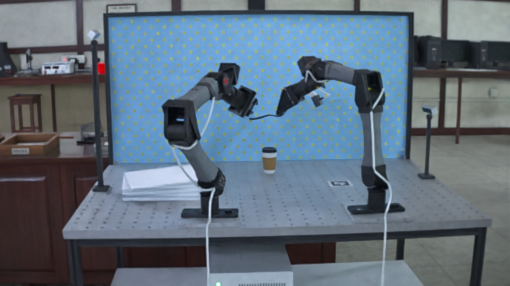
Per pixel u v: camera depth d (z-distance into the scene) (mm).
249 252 2508
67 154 3027
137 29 2749
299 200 2261
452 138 7440
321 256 3153
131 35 2752
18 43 7193
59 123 7371
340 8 7290
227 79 2013
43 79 6645
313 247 3134
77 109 7348
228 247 2566
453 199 2239
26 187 3006
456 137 7088
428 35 7124
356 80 2037
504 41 7250
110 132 2815
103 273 3115
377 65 2841
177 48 2776
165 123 1844
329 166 2792
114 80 2789
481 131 7650
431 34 7397
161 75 2796
